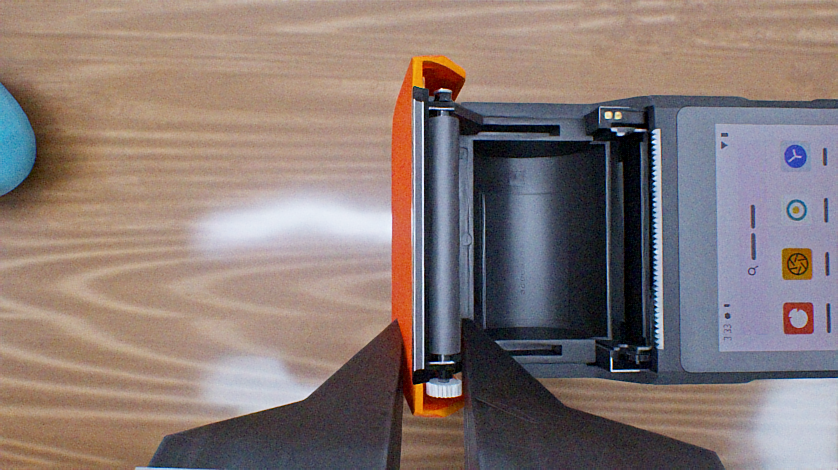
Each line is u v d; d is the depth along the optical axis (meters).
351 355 0.187
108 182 0.196
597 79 0.182
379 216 0.187
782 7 0.178
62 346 0.195
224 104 0.193
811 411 0.174
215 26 0.194
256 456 0.084
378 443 0.086
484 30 0.186
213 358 0.191
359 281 0.187
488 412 0.094
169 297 0.193
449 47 0.187
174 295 0.192
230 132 0.192
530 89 0.184
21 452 0.195
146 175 0.194
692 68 0.180
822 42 0.177
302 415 0.094
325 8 0.191
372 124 0.188
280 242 0.190
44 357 0.196
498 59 0.185
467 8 0.187
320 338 0.188
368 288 0.187
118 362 0.193
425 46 0.187
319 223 0.189
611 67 0.182
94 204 0.196
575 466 0.081
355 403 0.097
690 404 0.177
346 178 0.188
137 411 0.192
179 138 0.194
